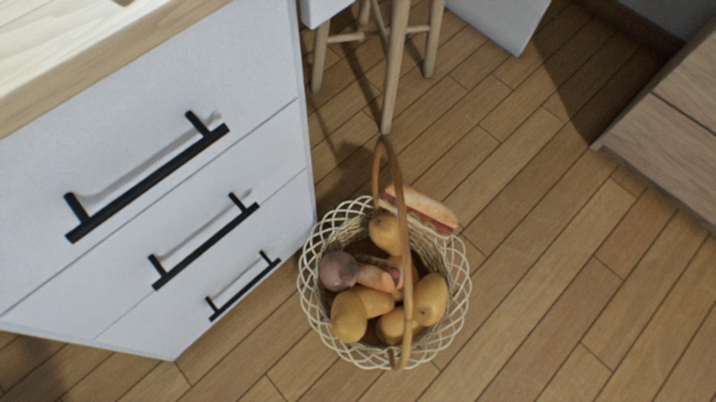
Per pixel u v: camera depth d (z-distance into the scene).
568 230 0.943
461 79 1.125
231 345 0.829
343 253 0.782
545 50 1.174
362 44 1.176
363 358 0.822
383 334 0.767
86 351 0.820
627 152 0.944
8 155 0.262
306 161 0.628
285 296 0.871
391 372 0.811
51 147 0.280
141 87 0.300
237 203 0.487
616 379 0.812
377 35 0.960
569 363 0.823
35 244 0.329
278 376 0.806
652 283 0.894
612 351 0.834
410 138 1.043
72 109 0.272
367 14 1.078
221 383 0.799
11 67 0.238
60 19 0.254
